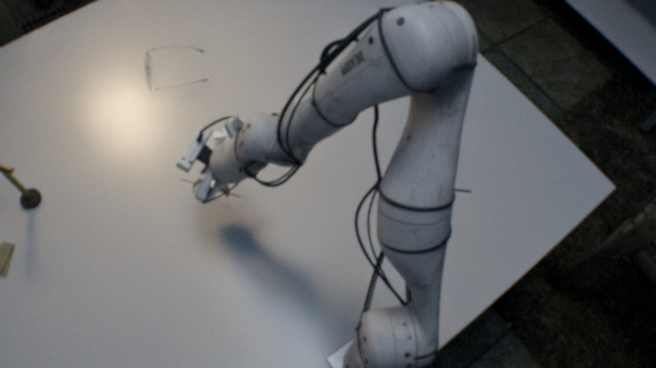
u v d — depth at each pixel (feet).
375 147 1.995
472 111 4.275
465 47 1.636
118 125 3.930
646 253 4.332
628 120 7.409
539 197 3.929
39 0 7.158
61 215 3.533
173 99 4.088
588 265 5.159
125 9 4.531
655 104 7.622
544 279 6.073
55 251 3.402
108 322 3.211
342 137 4.041
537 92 7.481
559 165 4.090
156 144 3.876
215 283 3.404
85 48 4.278
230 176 2.815
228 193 3.428
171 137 3.916
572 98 7.490
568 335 5.749
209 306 3.326
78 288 3.297
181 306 3.309
